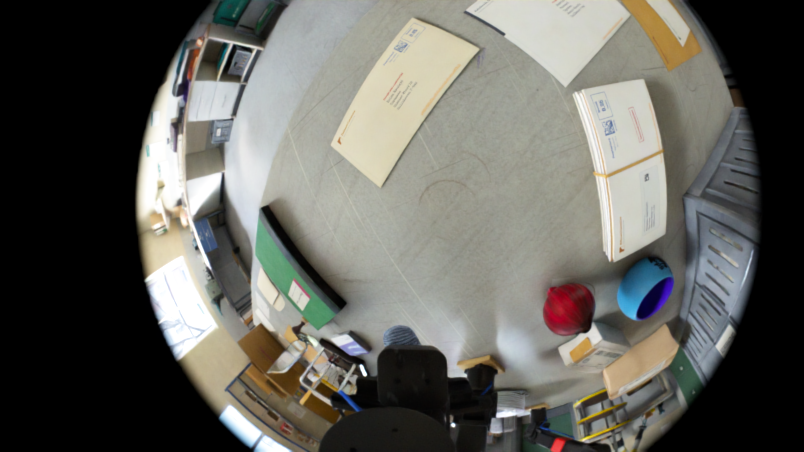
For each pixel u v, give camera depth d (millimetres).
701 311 118
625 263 212
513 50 170
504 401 320
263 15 653
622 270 216
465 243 248
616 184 165
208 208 1467
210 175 1272
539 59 167
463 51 180
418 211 248
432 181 233
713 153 107
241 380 787
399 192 245
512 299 262
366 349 372
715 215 86
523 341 286
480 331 293
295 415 1068
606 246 205
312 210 286
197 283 1037
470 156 217
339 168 252
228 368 752
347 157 243
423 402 80
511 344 293
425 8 167
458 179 227
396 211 254
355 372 436
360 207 263
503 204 225
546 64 167
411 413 57
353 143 236
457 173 225
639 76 136
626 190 163
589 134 176
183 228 1078
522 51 169
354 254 292
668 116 137
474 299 273
